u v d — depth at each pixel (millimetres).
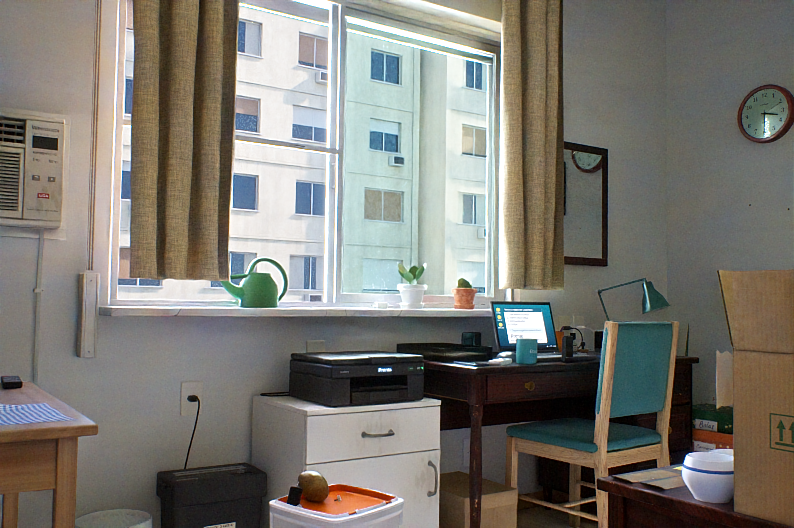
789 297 1120
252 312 2697
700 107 4137
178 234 2429
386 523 1999
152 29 2416
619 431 2941
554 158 3424
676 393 3368
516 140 3268
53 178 2419
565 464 3495
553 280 3520
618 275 4048
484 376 2757
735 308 1193
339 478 2544
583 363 2994
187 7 2483
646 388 2896
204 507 2504
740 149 3930
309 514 1910
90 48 2592
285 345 2960
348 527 1885
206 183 2538
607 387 2741
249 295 2744
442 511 2944
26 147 2381
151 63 2410
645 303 3566
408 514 2693
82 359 2547
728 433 3350
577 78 3921
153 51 2416
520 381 2845
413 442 2715
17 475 1399
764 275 1153
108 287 2600
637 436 2917
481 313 3282
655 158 4250
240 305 2753
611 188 4039
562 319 3793
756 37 3880
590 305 3921
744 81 3926
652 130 4243
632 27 4176
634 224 4133
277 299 2817
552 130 3422
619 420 3247
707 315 4053
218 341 2811
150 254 2387
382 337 3210
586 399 3405
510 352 2996
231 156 2659
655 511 1317
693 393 4105
